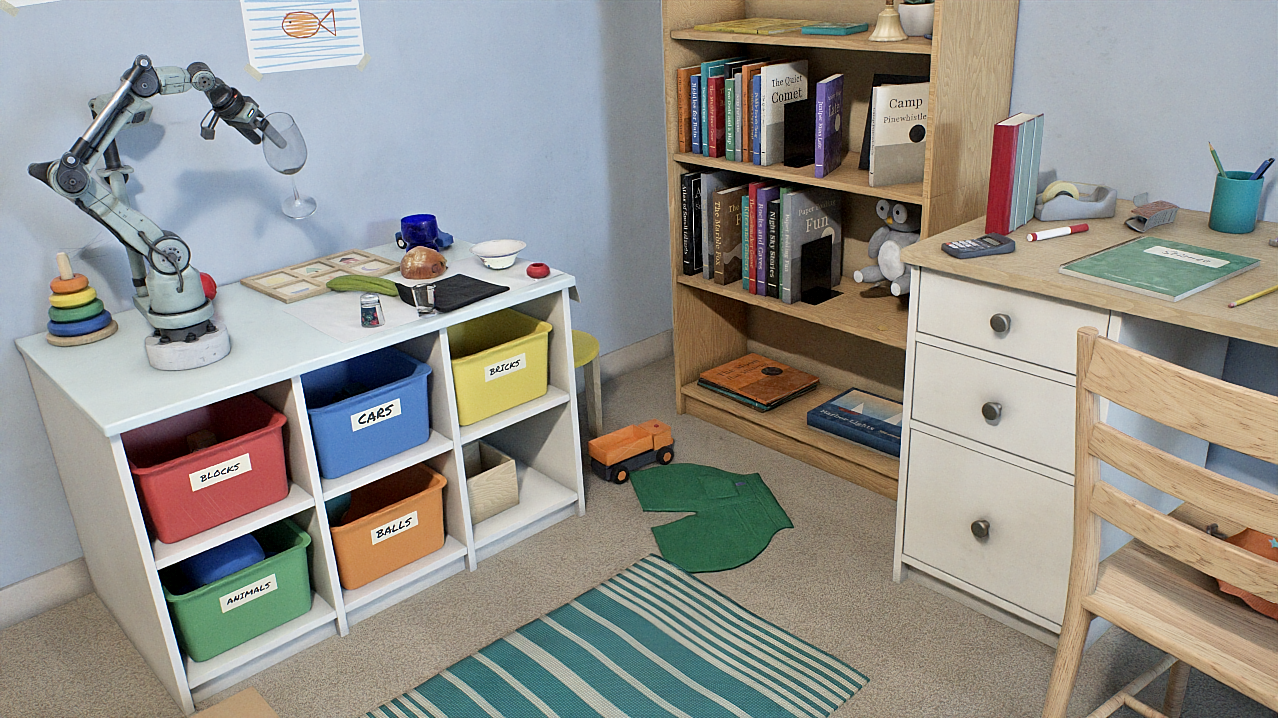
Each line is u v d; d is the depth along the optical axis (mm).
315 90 2380
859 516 2459
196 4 2158
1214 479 1144
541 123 2838
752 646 2029
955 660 1973
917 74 2430
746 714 1856
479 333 2558
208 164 2259
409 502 2184
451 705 1914
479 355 2195
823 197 2564
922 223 2198
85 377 1868
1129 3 2057
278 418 1950
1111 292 1655
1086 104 2180
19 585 2206
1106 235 1937
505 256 2293
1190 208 2087
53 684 2032
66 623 2215
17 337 2091
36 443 2168
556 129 2878
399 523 2184
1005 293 1811
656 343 3361
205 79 1792
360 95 2458
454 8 2567
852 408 2687
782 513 2470
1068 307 1731
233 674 1998
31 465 2173
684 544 2367
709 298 2960
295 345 1966
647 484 2625
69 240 2110
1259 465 2135
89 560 2237
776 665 1974
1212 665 1267
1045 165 2287
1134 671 1921
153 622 1893
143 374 1868
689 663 1991
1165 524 1232
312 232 2465
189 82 1787
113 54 2076
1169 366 1136
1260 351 2068
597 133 2982
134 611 2008
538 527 2455
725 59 2612
